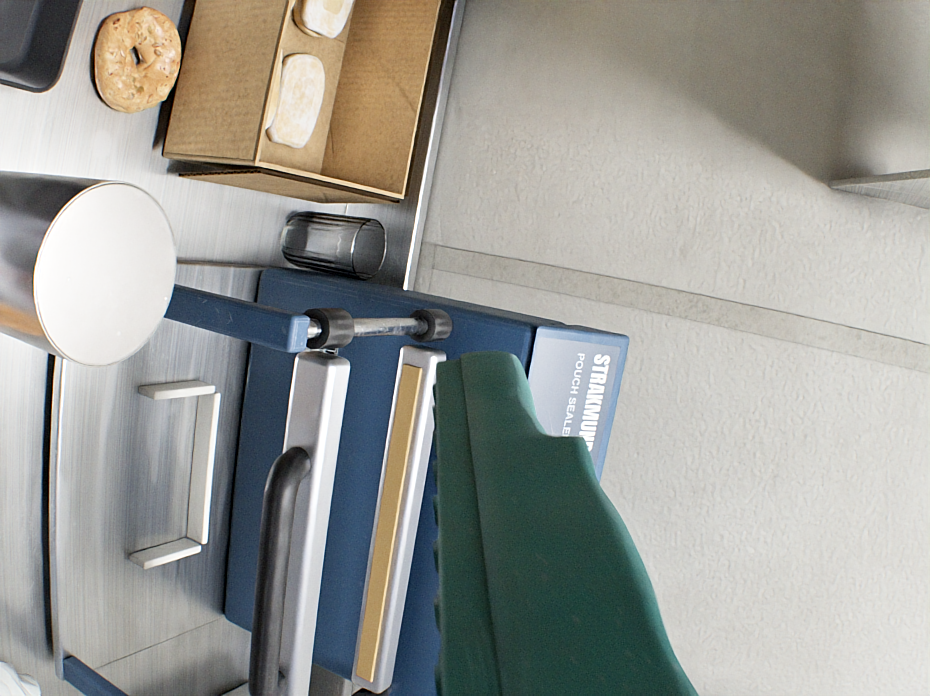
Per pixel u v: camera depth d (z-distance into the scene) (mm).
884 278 710
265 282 787
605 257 838
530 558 54
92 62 572
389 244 922
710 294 791
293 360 774
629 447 835
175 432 729
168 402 714
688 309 800
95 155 603
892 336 709
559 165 856
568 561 53
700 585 803
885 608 713
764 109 755
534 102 865
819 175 734
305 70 788
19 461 591
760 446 773
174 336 705
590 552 54
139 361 670
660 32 798
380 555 679
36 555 619
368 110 844
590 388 700
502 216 888
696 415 802
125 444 672
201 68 629
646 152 813
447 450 77
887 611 712
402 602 696
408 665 732
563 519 59
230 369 786
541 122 863
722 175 779
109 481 660
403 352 665
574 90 844
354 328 546
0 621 585
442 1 811
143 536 711
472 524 62
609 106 828
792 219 749
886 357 710
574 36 840
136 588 711
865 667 721
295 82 779
